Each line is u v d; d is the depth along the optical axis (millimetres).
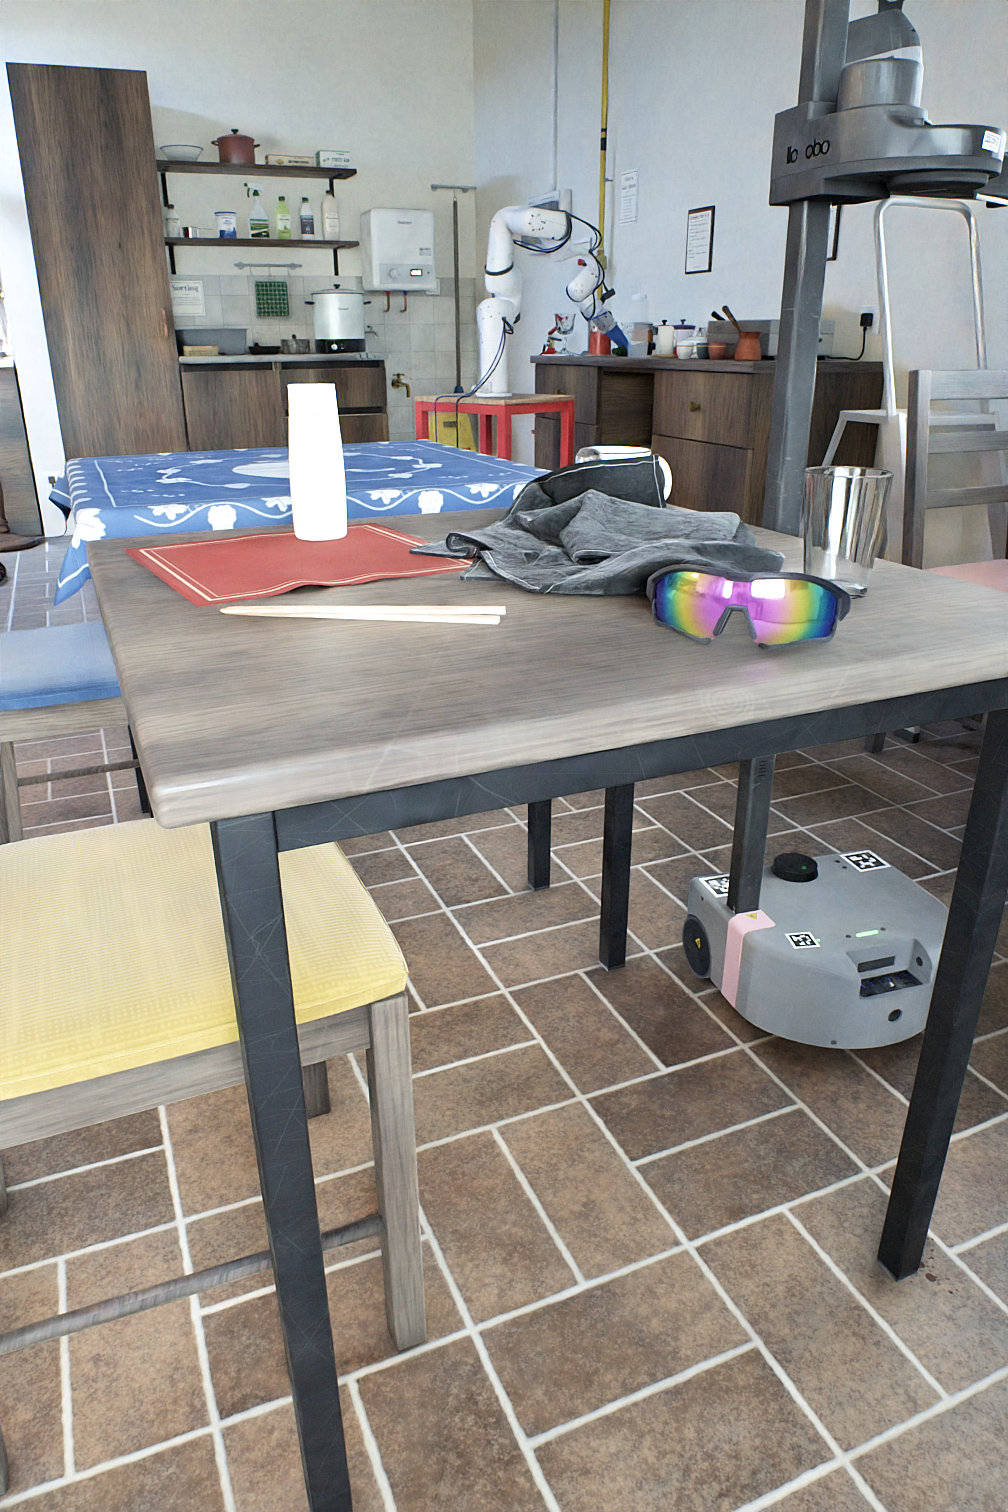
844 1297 1064
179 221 5037
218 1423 940
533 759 596
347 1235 936
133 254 4500
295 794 540
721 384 2984
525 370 5330
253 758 536
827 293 3200
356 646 730
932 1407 948
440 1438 927
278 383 4952
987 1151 1255
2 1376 981
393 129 5275
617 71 4075
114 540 1130
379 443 2139
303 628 776
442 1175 1230
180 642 743
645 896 1847
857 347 3120
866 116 1000
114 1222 1162
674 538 975
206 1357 1004
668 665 684
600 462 1175
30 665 1609
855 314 3104
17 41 4502
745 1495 876
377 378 5135
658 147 3906
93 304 4508
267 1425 938
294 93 5030
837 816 2149
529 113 4825
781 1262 1107
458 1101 1351
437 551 1033
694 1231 1149
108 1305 862
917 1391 963
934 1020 965
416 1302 993
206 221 5085
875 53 1148
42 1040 749
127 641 747
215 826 565
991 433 2277
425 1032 1488
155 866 999
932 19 2651
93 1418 942
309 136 5129
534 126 4801
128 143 4335
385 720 588
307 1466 793
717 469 3073
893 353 2990
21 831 1939
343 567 980
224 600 861
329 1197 1198
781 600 696
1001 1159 1242
